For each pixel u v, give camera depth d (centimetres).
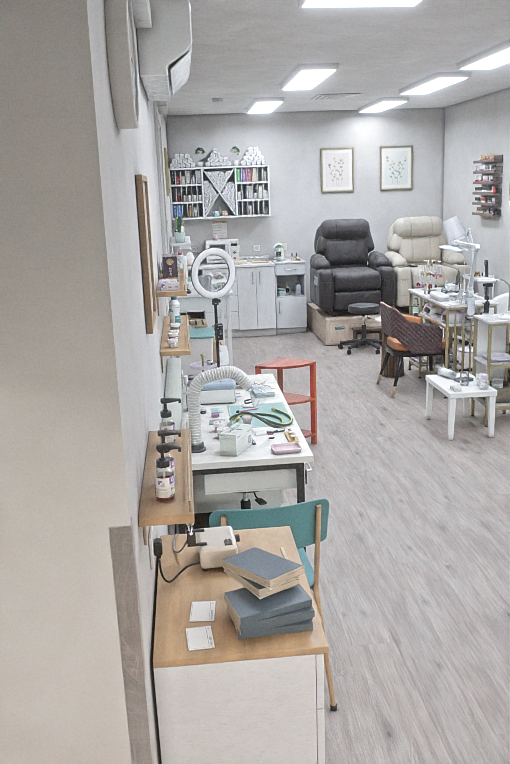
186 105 818.1
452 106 920.3
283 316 944.7
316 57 540.0
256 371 525.2
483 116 828.8
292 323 948.0
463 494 447.9
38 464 138.2
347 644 306.3
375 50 519.4
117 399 136.6
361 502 442.7
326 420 598.9
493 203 796.4
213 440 326.1
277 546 219.2
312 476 485.2
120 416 137.4
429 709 266.0
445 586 347.1
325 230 904.5
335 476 483.7
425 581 352.3
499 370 588.7
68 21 120.4
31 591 144.3
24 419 135.9
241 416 356.1
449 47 516.4
